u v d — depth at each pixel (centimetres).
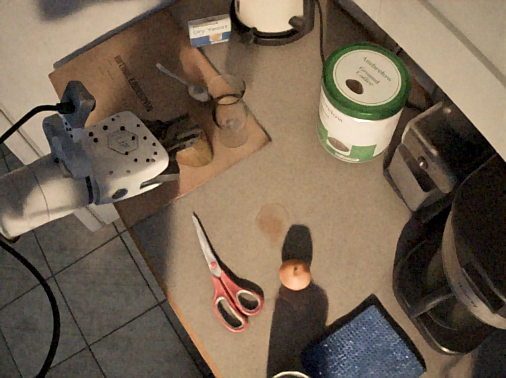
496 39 29.0
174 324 167.5
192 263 82.3
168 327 167.1
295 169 88.4
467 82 33.3
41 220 51.5
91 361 162.6
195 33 96.4
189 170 88.8
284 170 88.4
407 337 75.2
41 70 103.3
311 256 81.8
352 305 78.0
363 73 76.3
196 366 161.2
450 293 59.2
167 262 82.5
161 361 162.2
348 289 79.2
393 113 74.3
